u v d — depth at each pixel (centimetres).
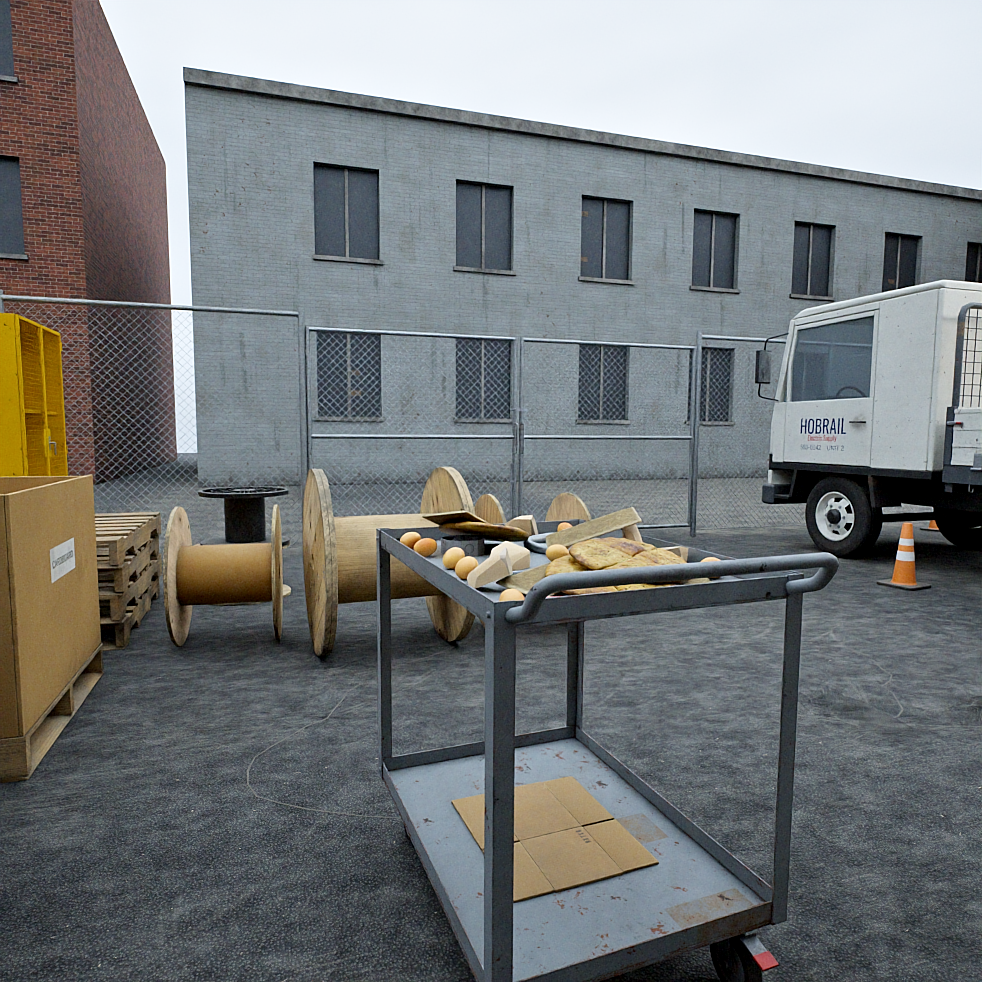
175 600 331.5
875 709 272.3
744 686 296.3
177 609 335.8
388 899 160.0
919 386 518.0
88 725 253.3
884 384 547.6
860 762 228.2
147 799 202.7
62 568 253.9
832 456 600.8
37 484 292.1
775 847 128.2
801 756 232.2
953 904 159.4
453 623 343.8
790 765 127.6
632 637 366.5
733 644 355.4
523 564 146.8
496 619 102.4
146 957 141.9
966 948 145.8
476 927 127.6
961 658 335.2
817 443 617.1
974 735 249.3
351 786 210.8
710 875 143.0
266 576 344.2
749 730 252.4
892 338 539.5
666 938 120.9
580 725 205.1
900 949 145.4
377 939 147.3
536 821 161.2
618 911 132.1
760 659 332.0
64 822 190.6
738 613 416.8
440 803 170.2
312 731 249.3
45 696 232.5
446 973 138.2
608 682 300.1
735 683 299.8
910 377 525.1
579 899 135.4
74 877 167.2
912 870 171.8
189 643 351.7
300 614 408.6
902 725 257.5
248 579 342.2
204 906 157.3
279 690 288.6
